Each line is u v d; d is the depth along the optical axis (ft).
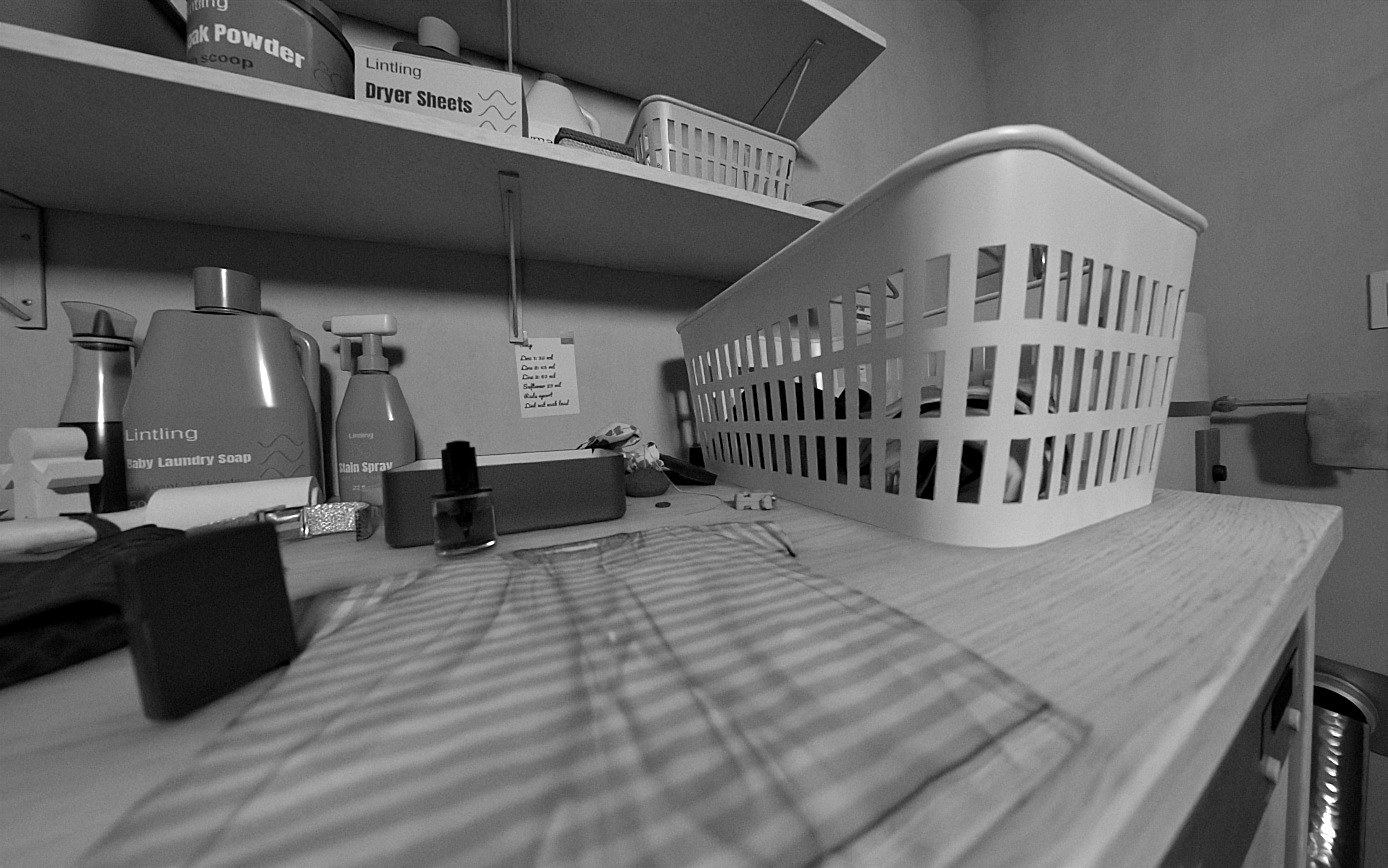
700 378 1.932
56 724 0.371
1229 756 0.607
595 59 2.133
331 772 0.301
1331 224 2.374
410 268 1.925
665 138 1.599
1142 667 0.406
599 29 1.959
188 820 0.266
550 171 1.410
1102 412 0.870
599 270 2.348
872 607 0.566
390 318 1.642
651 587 0.653
